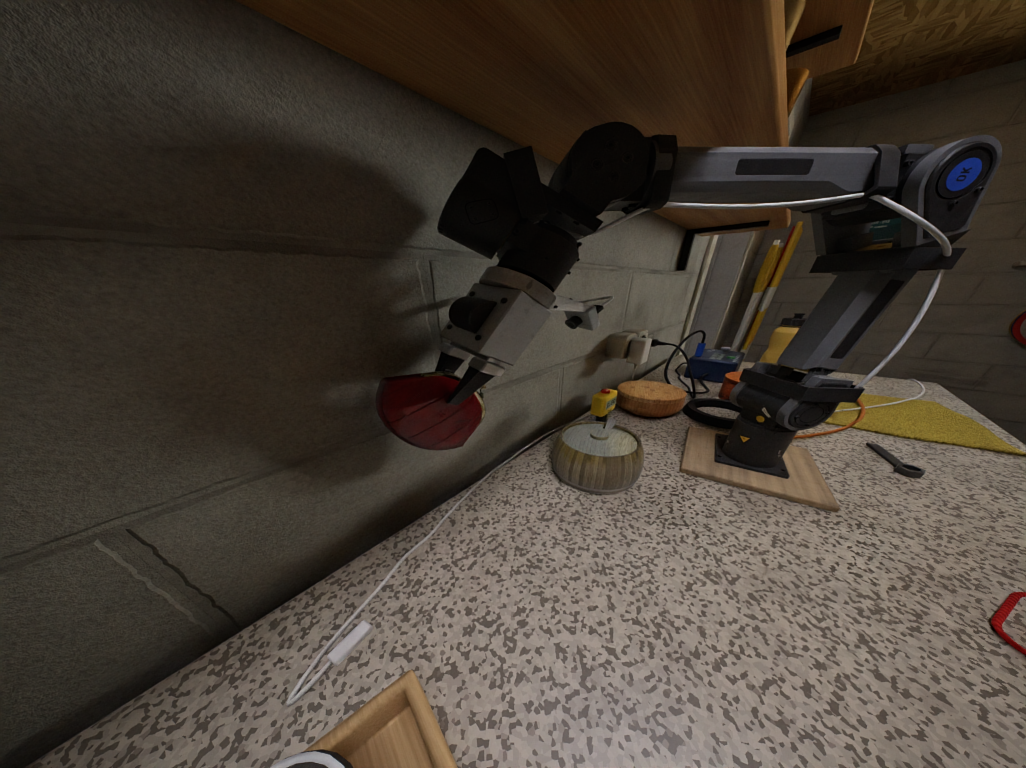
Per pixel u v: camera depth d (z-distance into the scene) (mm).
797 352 344
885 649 211
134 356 162
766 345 2272
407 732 171
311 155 188
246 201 174
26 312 135
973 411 588
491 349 243
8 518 150
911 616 231
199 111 151
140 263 153
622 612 238
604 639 220
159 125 144
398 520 354
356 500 300
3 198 123
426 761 160
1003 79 1342
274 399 218
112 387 160
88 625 185
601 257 501
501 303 237
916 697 186
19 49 115
